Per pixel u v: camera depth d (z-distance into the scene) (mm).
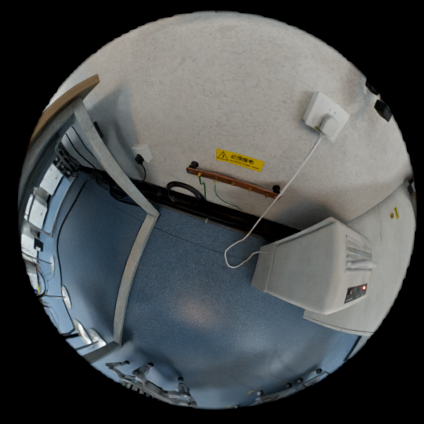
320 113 106
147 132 323
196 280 553
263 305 490
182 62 99
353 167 161
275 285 320
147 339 321
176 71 122
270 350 310
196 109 227
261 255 564
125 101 188
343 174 204
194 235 660
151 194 659
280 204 476
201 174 406
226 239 659
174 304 479
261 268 497
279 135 226
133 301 445
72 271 380
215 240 654
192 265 587
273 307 479
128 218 676
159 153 421
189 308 477
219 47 60
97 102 145
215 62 100
